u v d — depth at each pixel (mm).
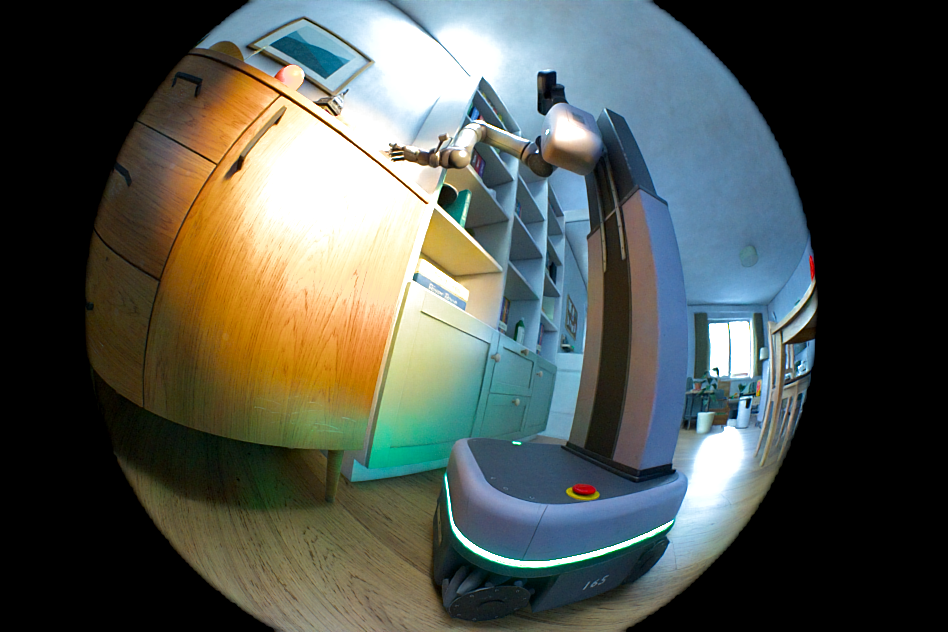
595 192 618
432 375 741
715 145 986
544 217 1732
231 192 258
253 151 272
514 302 1662
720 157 1053
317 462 599
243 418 278
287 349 354
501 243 1206
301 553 207
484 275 1204
